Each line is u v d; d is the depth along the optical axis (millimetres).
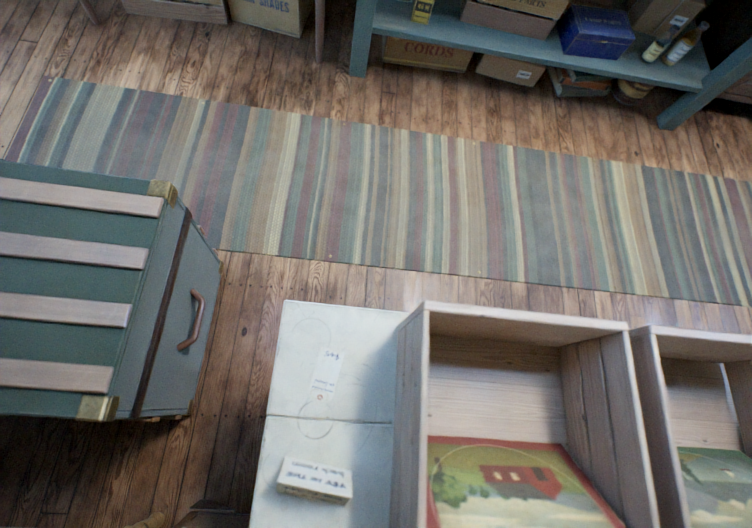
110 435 1072
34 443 1041
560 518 566
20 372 641
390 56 1658
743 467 729
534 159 1620
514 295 1398
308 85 1586
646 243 1557
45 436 1049
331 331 759
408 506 555
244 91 1529
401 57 1661
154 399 851
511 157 1606
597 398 670
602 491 635
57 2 1544
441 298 1353
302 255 1327
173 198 826
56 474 1025
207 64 1548
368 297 1315
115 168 1336
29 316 671
